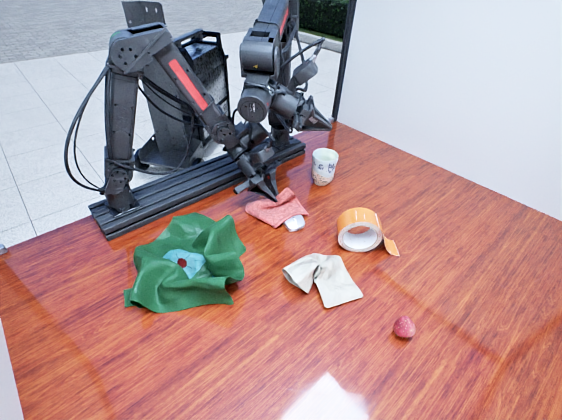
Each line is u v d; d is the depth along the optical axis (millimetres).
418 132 1078
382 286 680
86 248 734
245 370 535
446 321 620
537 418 494
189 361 544
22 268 683
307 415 487
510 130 873
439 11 881
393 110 1114
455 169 1035
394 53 1026
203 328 591
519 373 547
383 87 1106
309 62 609
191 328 590
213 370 533
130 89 615
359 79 1165
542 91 786
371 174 1020
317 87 4155
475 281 699
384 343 581
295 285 672
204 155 2717
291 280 682
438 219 858
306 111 648
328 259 680
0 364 493
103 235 768
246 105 605
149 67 2090
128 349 556
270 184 828
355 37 1106
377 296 659
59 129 2994
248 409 490
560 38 723
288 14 717
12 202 2151
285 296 652
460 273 715
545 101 790
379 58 1072
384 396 511
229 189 931
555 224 859
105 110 607
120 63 568
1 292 636
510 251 774
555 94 770
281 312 623
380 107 1148
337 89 1241
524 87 810
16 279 661
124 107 631
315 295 656
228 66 4739
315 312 625
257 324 601
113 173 693
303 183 968
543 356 572
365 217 700
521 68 798
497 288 686
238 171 934
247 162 798
